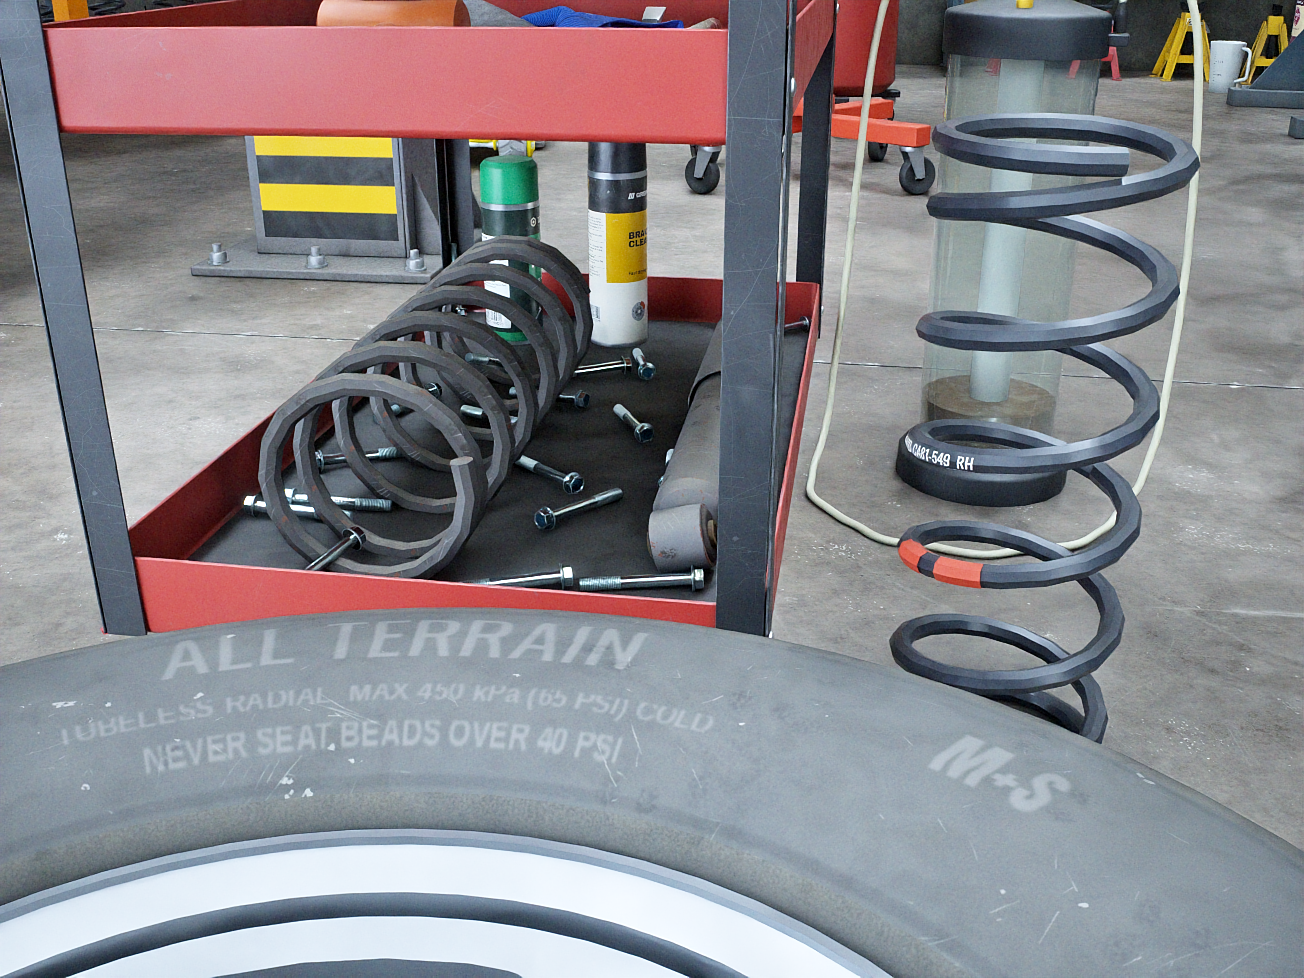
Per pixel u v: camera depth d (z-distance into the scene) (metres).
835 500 1.402
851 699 0.526
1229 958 0.390
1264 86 4.620
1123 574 1.241
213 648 0.564
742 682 0.536
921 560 0.879
